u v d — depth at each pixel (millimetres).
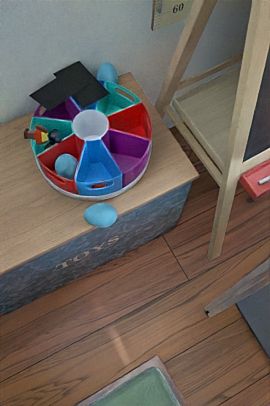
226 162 945
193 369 1268
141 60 1187
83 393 1234
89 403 803
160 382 785
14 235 964
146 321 1323
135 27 1055
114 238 1178
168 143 1070
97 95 991
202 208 1481
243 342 1302
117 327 1313
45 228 973
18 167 1034
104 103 1056
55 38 953
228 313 1337
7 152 1051
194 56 956
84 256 1184
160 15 1041
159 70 1275
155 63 1233
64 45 986
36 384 1241
